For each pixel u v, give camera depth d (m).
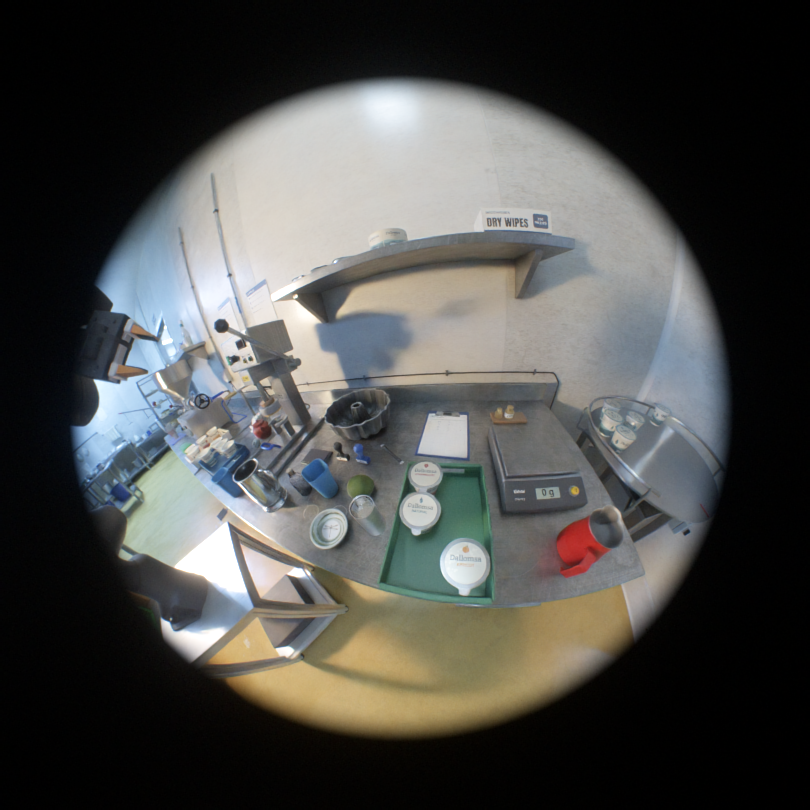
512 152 0.178
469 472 0.381
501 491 0.321
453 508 0.331
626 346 0.402
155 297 0.748
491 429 0.459
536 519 0.264
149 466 1.795
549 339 0.524
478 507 0.320
